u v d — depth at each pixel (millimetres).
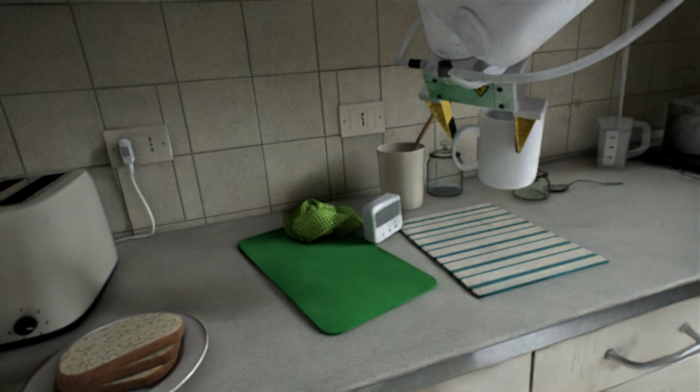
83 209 647
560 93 1180
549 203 919
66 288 570
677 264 644
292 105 934
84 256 620
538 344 533
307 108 948
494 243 742
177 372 470
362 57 957
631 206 872
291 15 880
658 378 688
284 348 517
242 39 861
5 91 756
